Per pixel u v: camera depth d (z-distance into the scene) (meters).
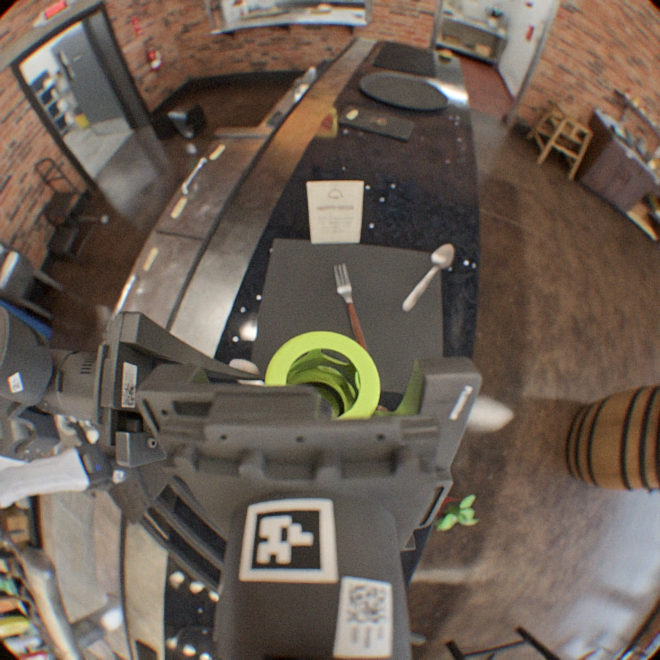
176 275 0.894
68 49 0.851
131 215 2.004
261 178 0.712
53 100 1.918
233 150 1.083
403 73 0.928
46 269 1.809
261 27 1.864
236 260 0.634
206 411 0.083
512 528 1.297
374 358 0.551
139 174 2.175
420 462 0.074
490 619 1.045
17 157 0.936
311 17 1.703
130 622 0.326
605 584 0.906
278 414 0.073
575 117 1.686
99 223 2.007
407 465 0.067
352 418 0.070
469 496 1.389
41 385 0.124
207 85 2.741
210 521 0.439
